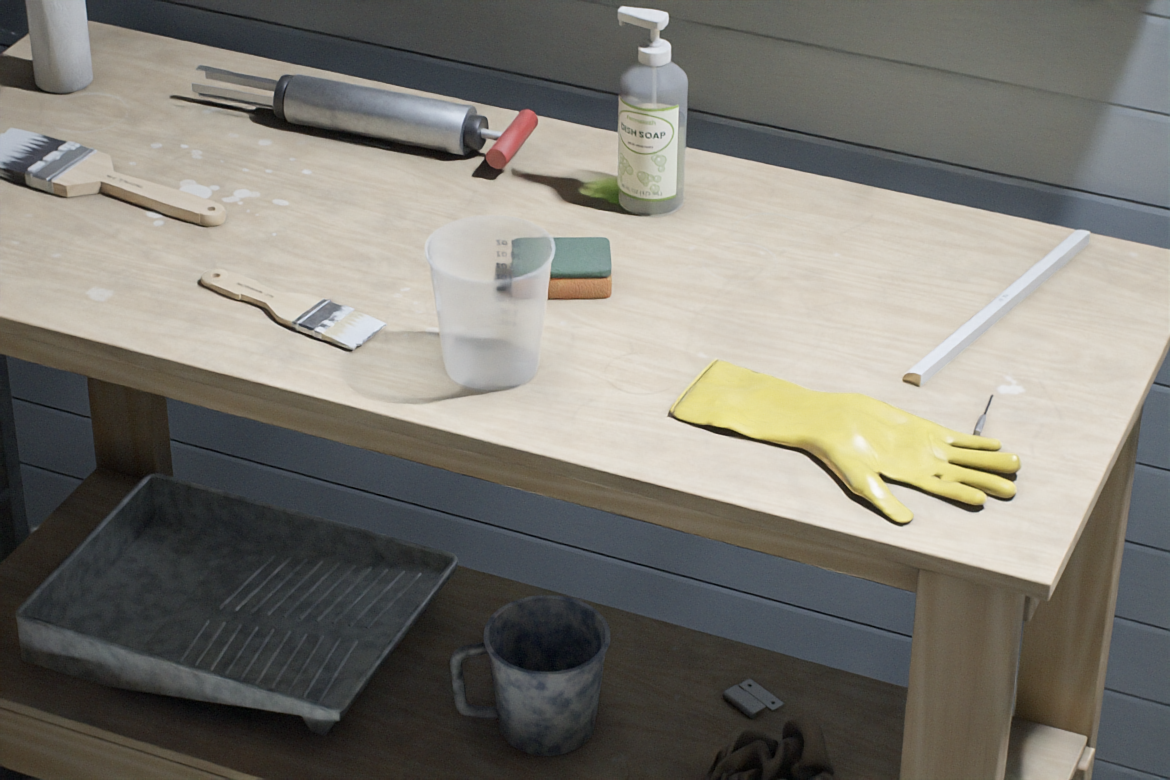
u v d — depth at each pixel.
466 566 3.448
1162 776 3.175
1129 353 2.613
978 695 2.467
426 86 3.101
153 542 3.310
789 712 3.063
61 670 3.115
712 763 2.968
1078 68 2.767
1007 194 2.872
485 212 2.825
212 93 2.985
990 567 2.341
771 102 2.931
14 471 3.510
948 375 2.581
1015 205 2.875
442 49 3.067
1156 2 2.698
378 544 3.222
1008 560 2.349
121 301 2.683
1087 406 2.540
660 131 2.762
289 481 3.496
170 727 3.039
